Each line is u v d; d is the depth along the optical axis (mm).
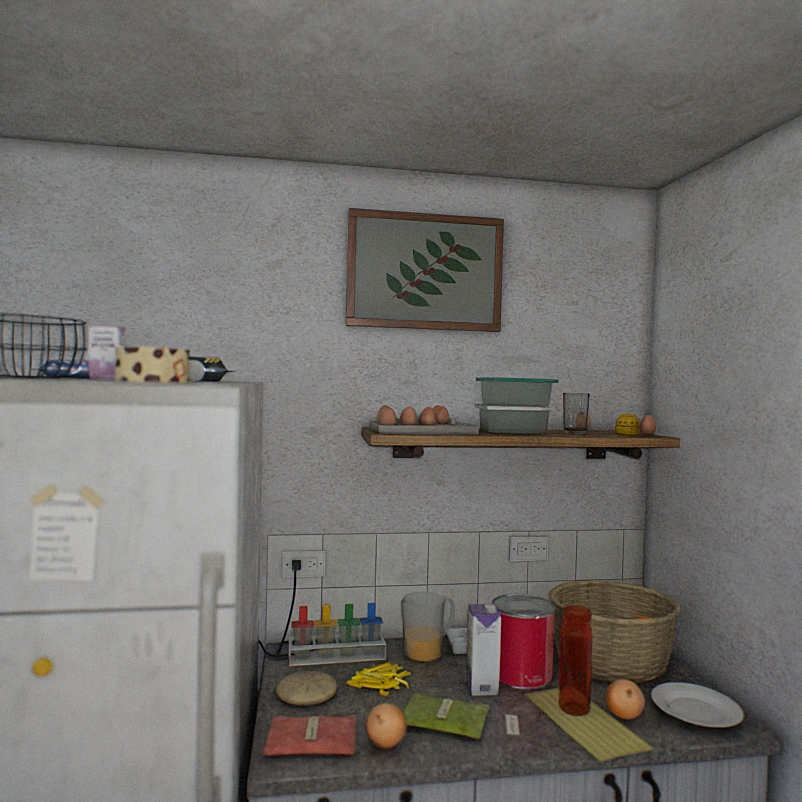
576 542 1848
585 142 1501
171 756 1035
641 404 1870
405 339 1747
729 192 1539
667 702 1428
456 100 1293
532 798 1258
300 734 1246
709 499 1590
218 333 1664
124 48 1120
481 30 1033
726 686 1513
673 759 1262
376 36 1059
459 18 1000
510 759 1212
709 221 1613
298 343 1699
